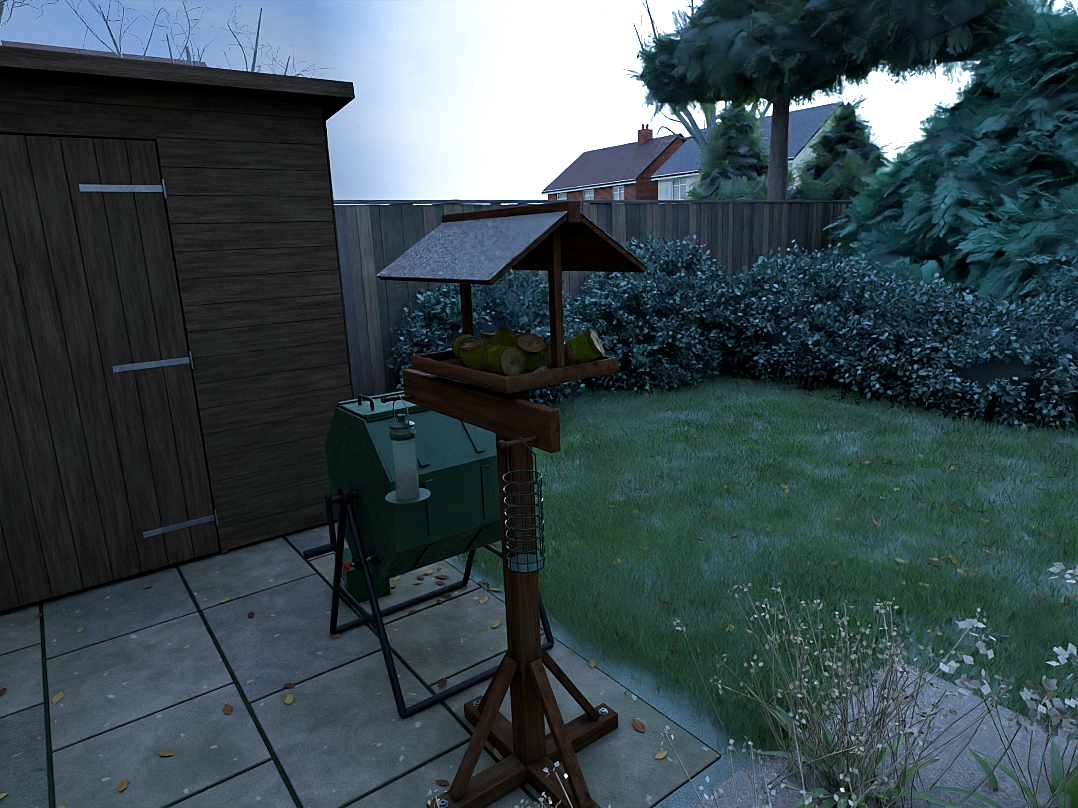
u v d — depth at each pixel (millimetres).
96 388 2872
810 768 1735
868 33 7083
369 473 2102
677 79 9321
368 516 2173
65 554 2899
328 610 2746
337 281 3414
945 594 2669
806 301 6116
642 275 6121
